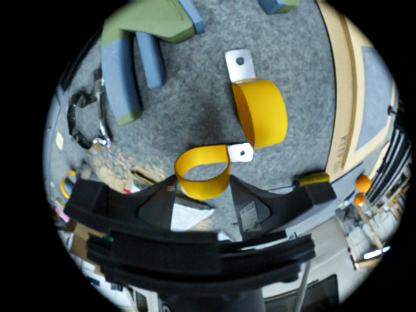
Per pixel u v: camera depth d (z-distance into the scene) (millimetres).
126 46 58
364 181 275
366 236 2228
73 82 57
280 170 203
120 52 55
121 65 64
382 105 115
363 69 79
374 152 246
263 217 69
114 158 145
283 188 202
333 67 101
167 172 175
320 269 857
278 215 56
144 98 109
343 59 86
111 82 67
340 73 100
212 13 65
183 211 201
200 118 135
